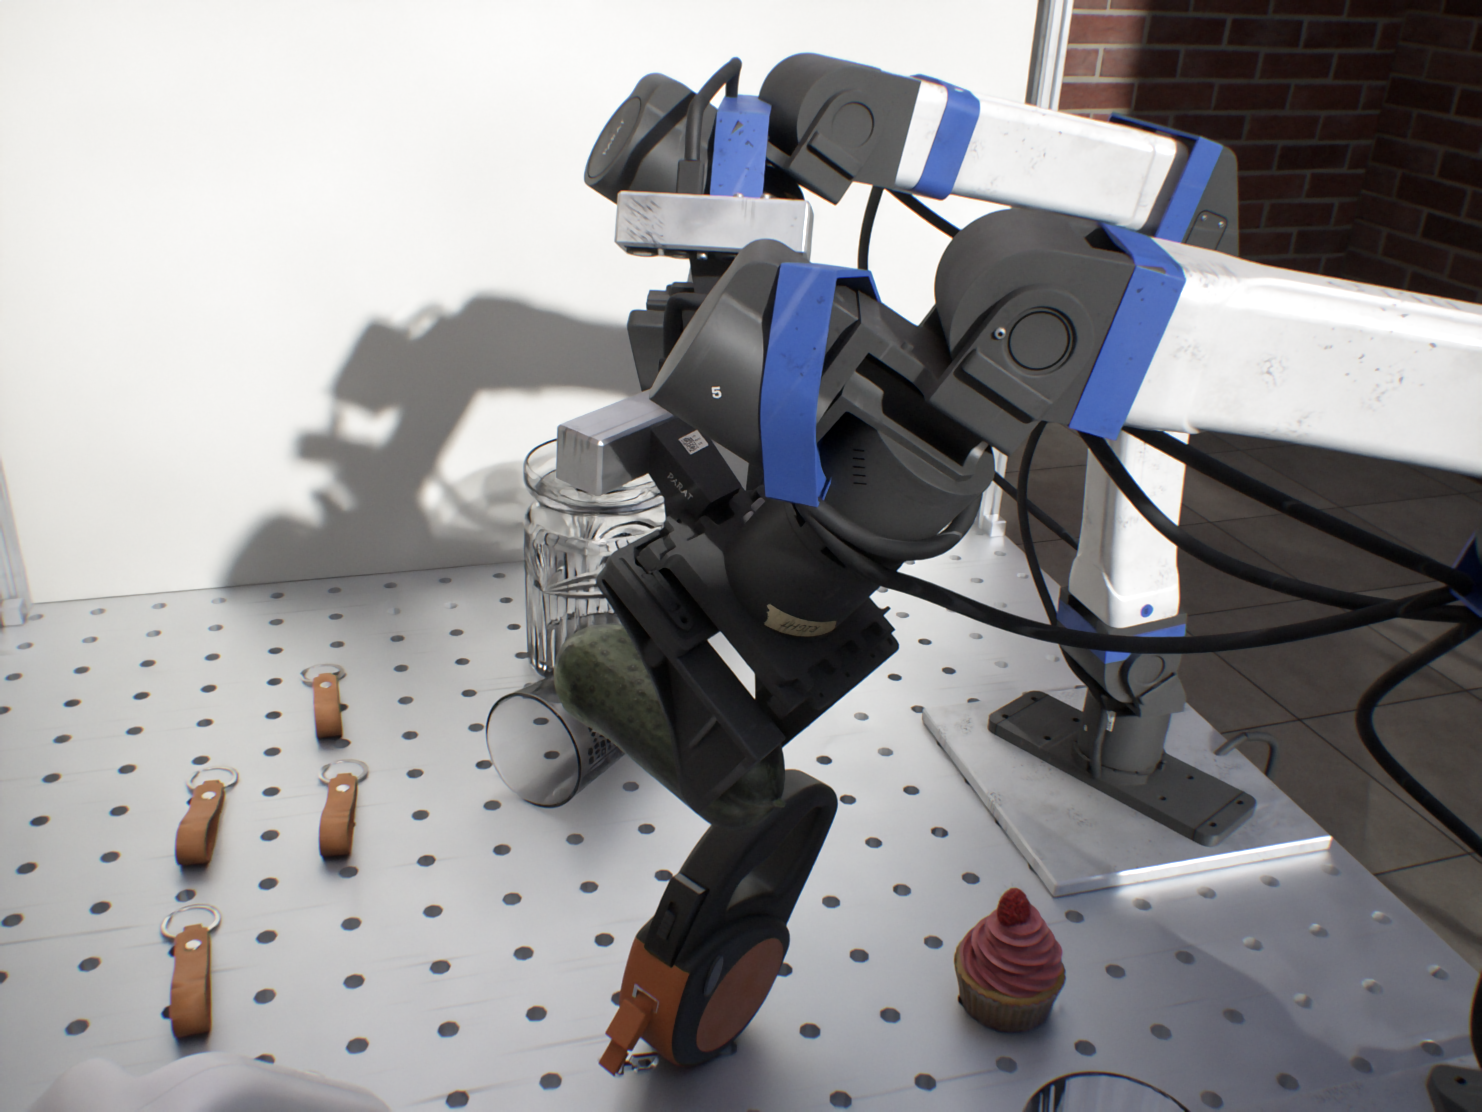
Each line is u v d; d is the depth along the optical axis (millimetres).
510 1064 744
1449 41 3485
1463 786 2271
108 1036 749
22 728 1015
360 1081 729
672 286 652
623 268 1206
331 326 1155
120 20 1009
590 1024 773
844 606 518
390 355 1181
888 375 466
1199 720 1077
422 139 1109
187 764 983
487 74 1101
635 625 543
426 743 1021
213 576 1225
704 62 1146
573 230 1178
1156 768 995
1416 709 2492
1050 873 895
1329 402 450
